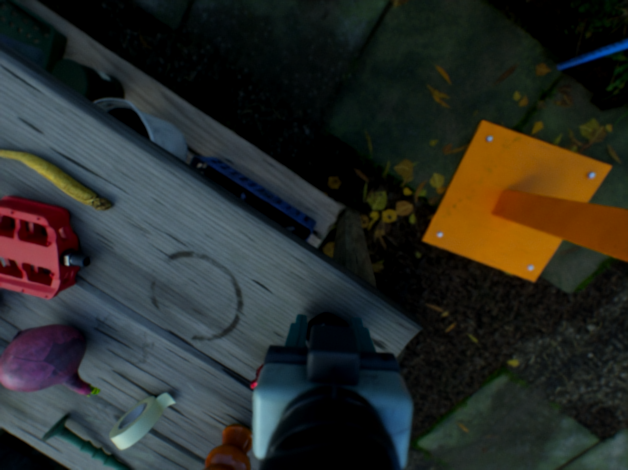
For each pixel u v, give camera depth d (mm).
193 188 271
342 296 284
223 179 847
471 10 856
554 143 925
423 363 1229
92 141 270
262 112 1017
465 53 888
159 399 343
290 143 1036
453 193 999
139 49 1010
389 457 107
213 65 992
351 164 1030
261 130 1036
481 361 1190
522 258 1033
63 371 300
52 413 391
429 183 1012
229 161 842
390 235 1086
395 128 975
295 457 110
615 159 916
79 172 280
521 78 888
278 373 167
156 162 268
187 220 280
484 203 996
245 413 345
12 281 300
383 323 287
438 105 939
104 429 388
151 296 312
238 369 327
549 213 739
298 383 159
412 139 978
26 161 270
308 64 953
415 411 1307
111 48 1021
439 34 883
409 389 1276
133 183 277
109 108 690
